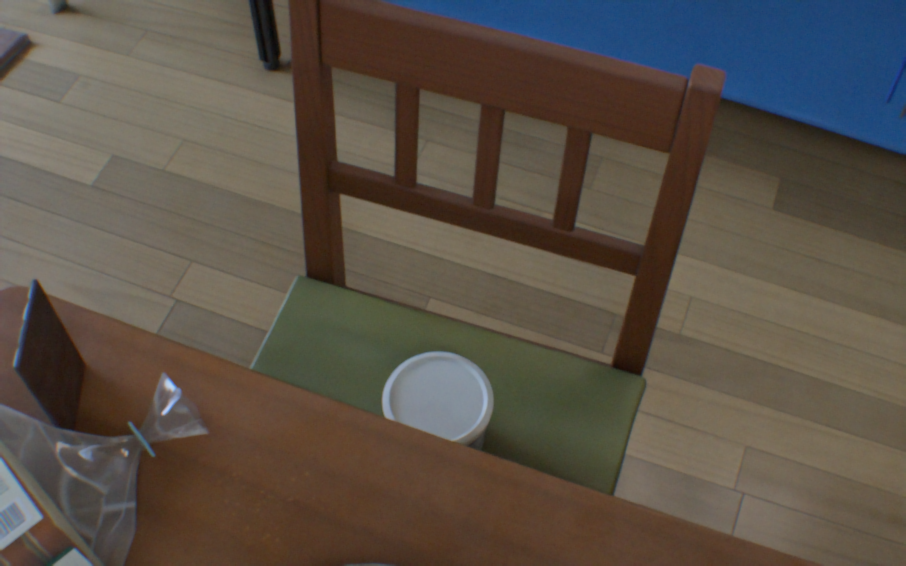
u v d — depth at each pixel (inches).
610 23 66.95
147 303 65.60
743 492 59.06
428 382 39.08
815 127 74.35
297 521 29.17
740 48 65.94
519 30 66.45
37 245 67.98
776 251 68.29
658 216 37.58
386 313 45.43
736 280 67.00
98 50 78.00
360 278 66.78
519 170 71.71
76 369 30.87
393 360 44.18
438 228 68.97
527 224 40.35
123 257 67.51
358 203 70.03
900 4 68.85
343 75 76.47
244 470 29.99
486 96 36.37
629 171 71.79
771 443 60.75
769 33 66.79
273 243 68.20
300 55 37.50
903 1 69.04
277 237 68.47
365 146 72.74
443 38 35.13
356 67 37.29
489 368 44.02
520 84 35.51
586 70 34.20
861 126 62.49
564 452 41.97
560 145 72.97
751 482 59.40
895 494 59.00
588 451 42.00
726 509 58.50
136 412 30.94
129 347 32.15
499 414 42.86
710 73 33.32
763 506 58.59
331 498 29.57
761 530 57.80
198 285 66.37
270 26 73.19
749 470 59.81
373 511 29.37
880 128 62.45
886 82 64.64
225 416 30.92
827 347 64.33
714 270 67.40
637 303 41.22
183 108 74.66
